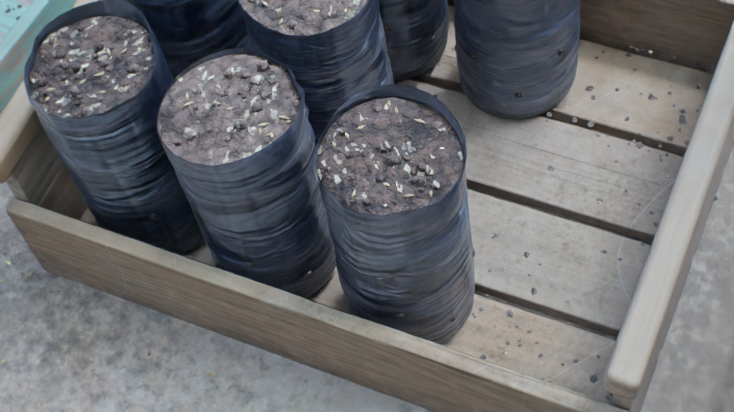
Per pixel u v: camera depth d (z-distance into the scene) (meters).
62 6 1.006
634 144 0.933
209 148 0.760
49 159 0.887
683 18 0.929
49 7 0.992
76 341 0.911
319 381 0.876
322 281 0.888
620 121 0.944
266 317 0.838
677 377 0.850
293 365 0.884
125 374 0.895
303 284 0.872
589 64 0.973
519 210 0.915
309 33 0.790
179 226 0.888
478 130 0.954
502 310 0.876
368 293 0.798
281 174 0.769
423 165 0.731
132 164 0.814
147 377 0.892
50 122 0.784
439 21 0.949
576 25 0.902
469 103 0.967
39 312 0.927
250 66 0.784
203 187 0.765
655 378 0.851
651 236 0.895
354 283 0.802
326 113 0.853
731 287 0.878
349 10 0.798
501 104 0.935
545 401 0.764
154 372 0.893
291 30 0.792
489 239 0.906
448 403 0.832
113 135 0.785
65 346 0.911
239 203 0.779
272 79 0.773
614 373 0.705
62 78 0.795
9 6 1.067
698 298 0.877
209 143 0.761
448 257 0.772
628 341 0.713
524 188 0.924
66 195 0.922
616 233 0.909
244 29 0.882
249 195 0.770
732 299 0.873
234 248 0.826
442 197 0.725
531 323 0.869
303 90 0.762
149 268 0.852
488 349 0.863
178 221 0.883
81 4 0.884
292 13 0.796
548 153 0.937
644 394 0.826
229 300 0.840
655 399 0.843
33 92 0.796
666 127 0.937
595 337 0.859
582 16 0.973
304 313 0.810
